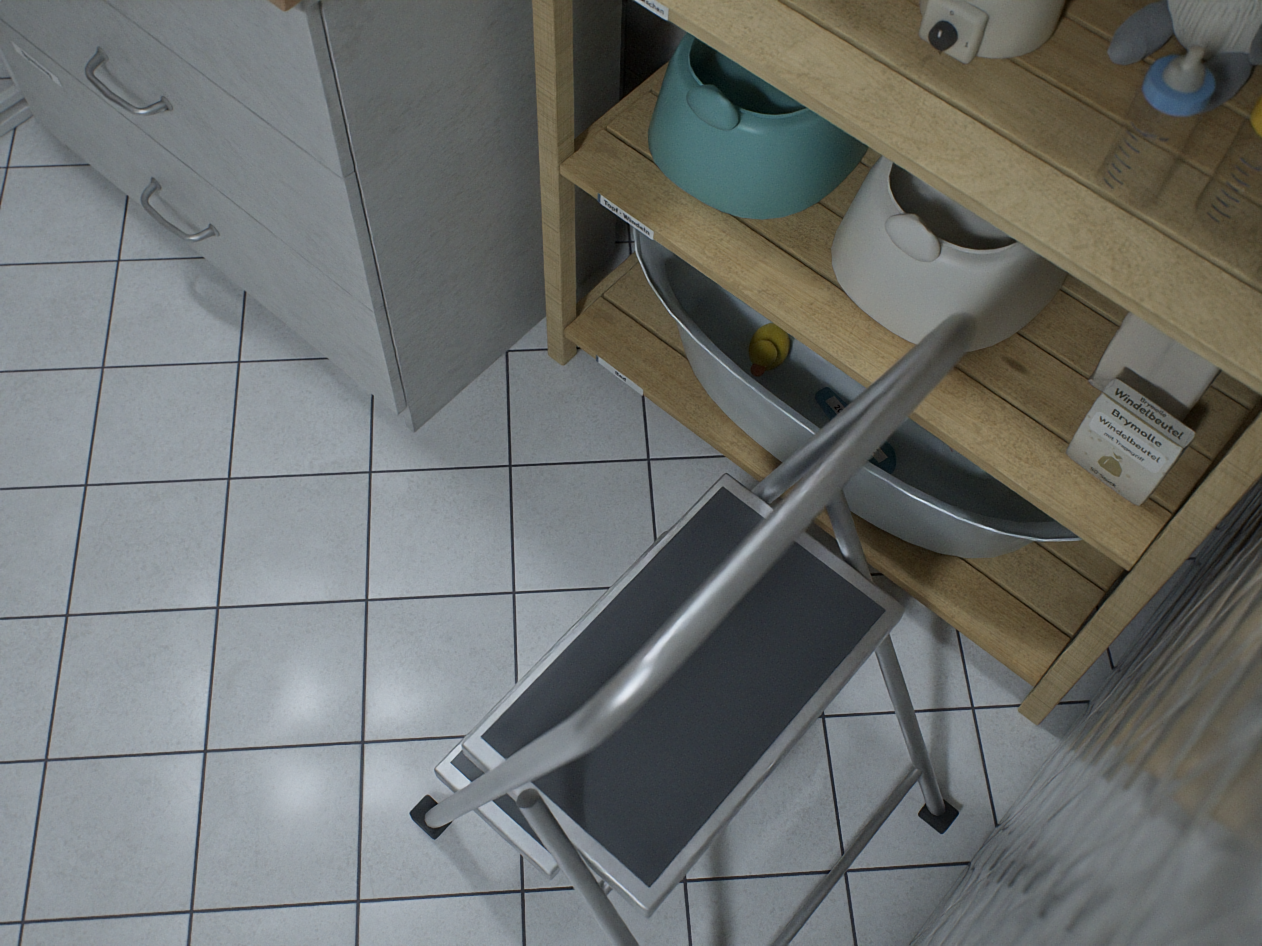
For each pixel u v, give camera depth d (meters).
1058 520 1.462
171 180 1.916
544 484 1.966
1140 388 1.481
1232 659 0.815
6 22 1.945
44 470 1.957
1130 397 1.377
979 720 1.807
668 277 1.840
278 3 1.234
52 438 1.983
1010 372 1.539
